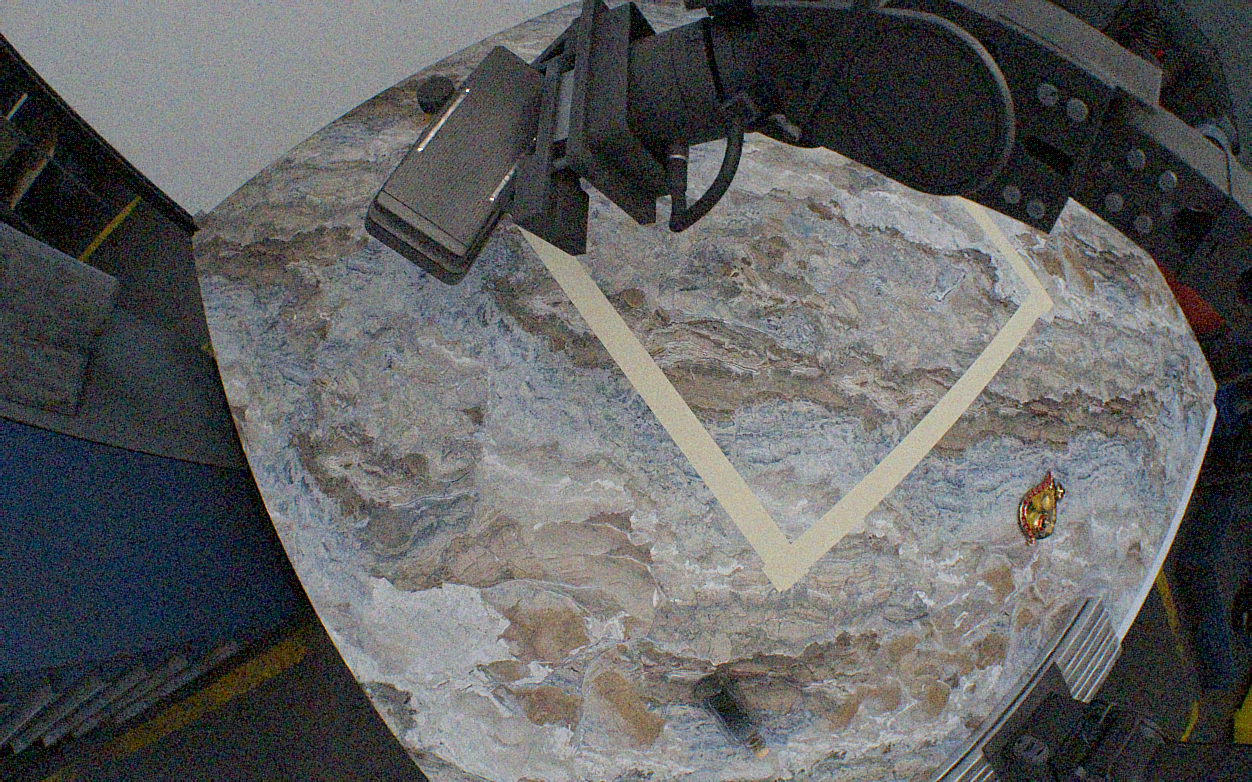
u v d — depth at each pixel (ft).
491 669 1.332
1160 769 0.457
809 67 0.423
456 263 0.863
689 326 1.678
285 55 1.475
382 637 1.338
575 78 0.634
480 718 1.278
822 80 0.412
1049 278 1.825
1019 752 0.997
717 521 1.495
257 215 1.776
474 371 1.608
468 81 0.736
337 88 1.797
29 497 1.223
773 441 1.573
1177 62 2.421
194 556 2.434
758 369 1.642
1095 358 1.717
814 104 0.444
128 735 2.682
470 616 1.380
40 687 0.813
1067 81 0.243
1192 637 3.306
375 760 3.125
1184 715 2.896
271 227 1.758
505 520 1.474
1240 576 2.891
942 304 1.747
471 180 0.767
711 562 1.457
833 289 1.741
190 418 3.200
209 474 3.109
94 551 1.562
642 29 0.700
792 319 1.700
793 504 1.515
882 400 1.625
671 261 1.747
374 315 1.654
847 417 1.603
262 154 1.782
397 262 1.717
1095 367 1.703
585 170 0.629
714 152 1.902
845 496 1.525
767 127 0.599
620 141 0.617
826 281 1.749
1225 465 3.795
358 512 1.454
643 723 1.297
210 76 1.288
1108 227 1.971
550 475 1.521
